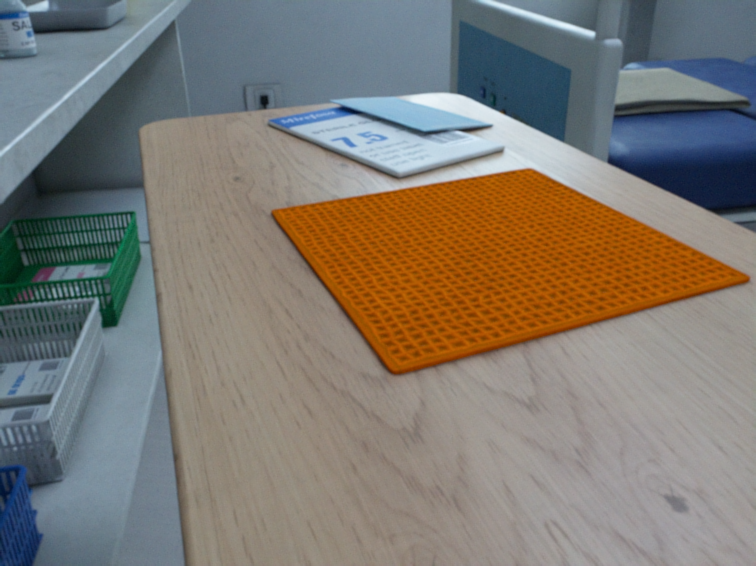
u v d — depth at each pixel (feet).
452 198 1.756
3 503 3.210
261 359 1.132
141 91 6.737
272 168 2.034
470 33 5.657
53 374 3.913
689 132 4.298
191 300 1.318
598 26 3.497
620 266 1.391
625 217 1.619
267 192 1.849
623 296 1.279
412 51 10.280
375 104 2.592
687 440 0.934
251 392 1.052
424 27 10.149
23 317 4.485
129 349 4.372
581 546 0.780
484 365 1.103
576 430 0.958
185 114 6.904
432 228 1.585
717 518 0.812
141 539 4.331
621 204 1.716
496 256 1.445
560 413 0.991
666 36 10.797
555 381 1.061
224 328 1.223
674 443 0.930
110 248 5.777
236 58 9.928
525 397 1.027
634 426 0.962
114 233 5.508
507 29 4.790
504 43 4.863
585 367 1.092
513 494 0.853
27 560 2.839
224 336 1.199
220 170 2.027
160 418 5.403
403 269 1.399
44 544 2.989
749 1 10.753
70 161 6.934
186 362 1.129
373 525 0.813
